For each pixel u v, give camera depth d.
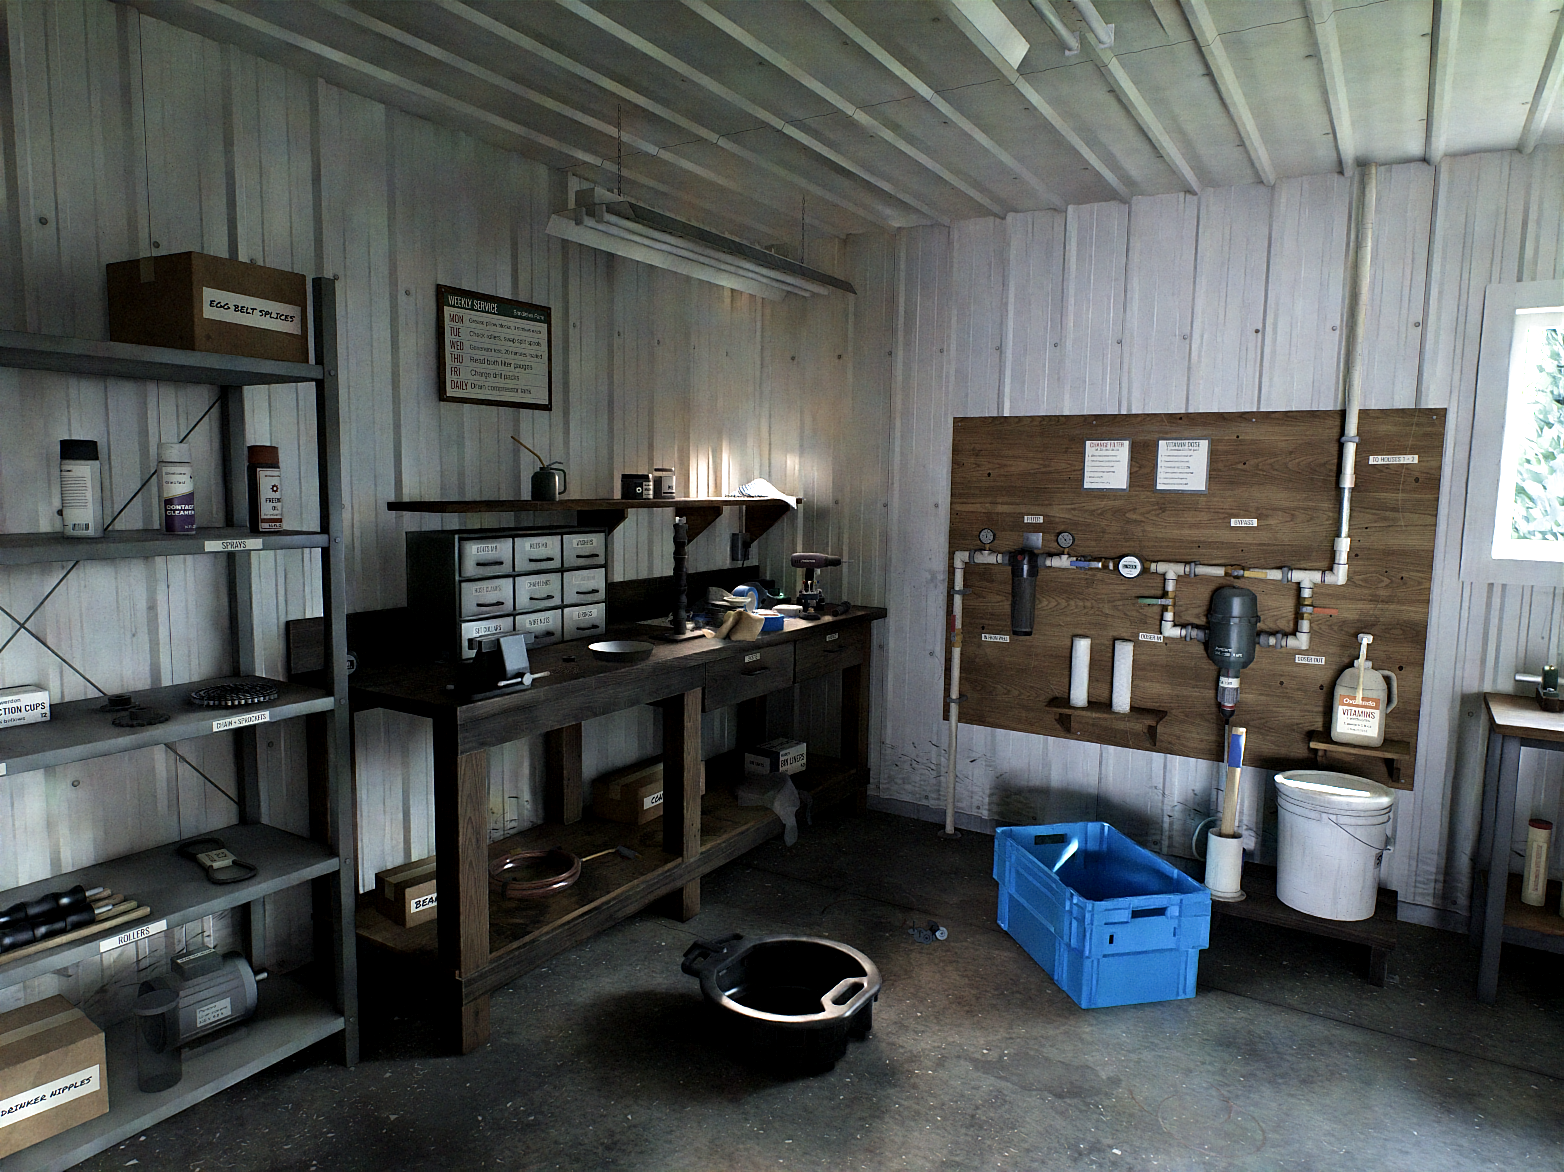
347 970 2.359
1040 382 3.784
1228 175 3.279
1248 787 3.517
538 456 3.158
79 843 2.252
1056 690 3.813
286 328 2.176
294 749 2.680
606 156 3.188
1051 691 3.824
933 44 2.330
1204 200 3.418
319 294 2.185
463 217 3.001
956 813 4.095
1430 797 3.230
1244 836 3.538
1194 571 3.425
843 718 4.171
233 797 2.543
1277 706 3.411
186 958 2.229
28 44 2.063
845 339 4.185
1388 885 3.302
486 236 3.103
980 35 2.274
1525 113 2.697
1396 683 3.178
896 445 4.108
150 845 2.383
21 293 2.072
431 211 2.925
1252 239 3.364
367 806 2.882
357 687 2.470
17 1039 1.948
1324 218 3.251
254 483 2.194
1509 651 3.087
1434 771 3.218
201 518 2.429
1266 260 3.350
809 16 2.199
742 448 4.377
